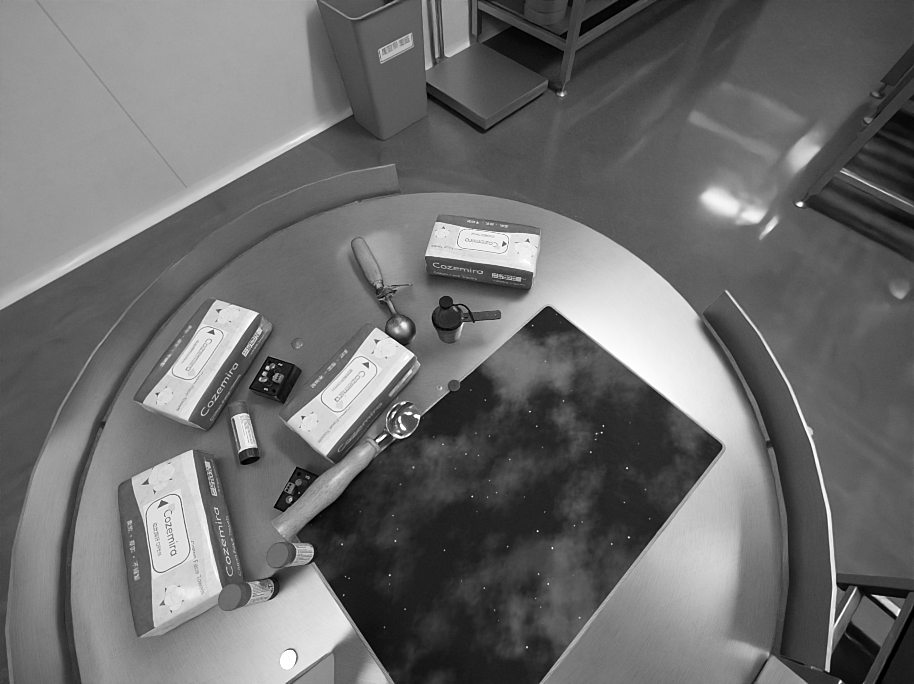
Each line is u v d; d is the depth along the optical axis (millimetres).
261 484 569
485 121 1893
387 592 502
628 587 499
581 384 621
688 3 2458
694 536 523
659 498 543
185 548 477
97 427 615
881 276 1512
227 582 473
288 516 485
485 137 1943
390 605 496
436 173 1838
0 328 1522
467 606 493
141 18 1333
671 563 510
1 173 1343
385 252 754
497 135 1947
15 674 427
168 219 1755
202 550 477
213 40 1500
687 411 599
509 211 792
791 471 536
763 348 577
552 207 1721
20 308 1561
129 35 1339
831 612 429
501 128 1970
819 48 2200
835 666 994
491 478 561
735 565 507
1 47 1174
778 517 530
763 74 2108
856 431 1253
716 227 1644
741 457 566
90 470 585
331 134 1987
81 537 544
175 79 1498
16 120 1288
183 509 497
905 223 1625
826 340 1398
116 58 1354
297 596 505
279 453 588
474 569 511
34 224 1490
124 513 498
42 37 1214
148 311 667
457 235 685
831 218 1648
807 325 1427
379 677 466
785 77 2091
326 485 507
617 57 2218
